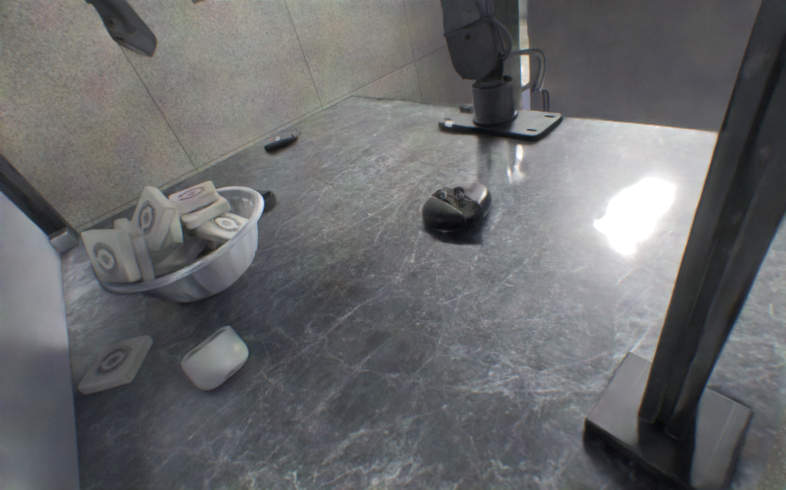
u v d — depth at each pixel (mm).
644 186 386
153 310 422
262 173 669
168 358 355
